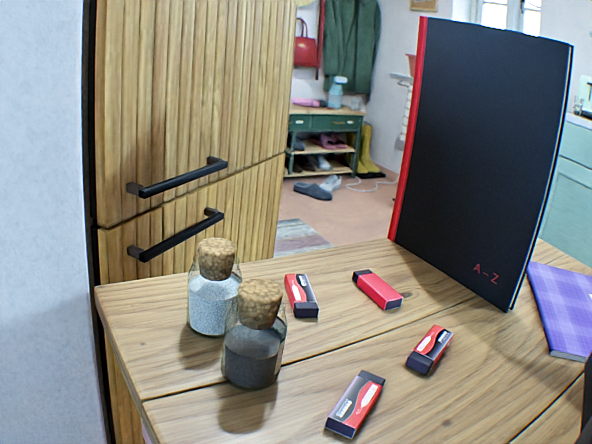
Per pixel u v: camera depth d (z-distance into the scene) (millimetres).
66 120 303
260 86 869
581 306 402
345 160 3552
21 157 301
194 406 304
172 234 755
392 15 3102
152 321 394
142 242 694
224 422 291
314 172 3233
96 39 535
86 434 416
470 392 309
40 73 285
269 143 962
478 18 2605
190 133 725
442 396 308
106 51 533
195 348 364
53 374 375
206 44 695
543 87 341
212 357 355
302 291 429
